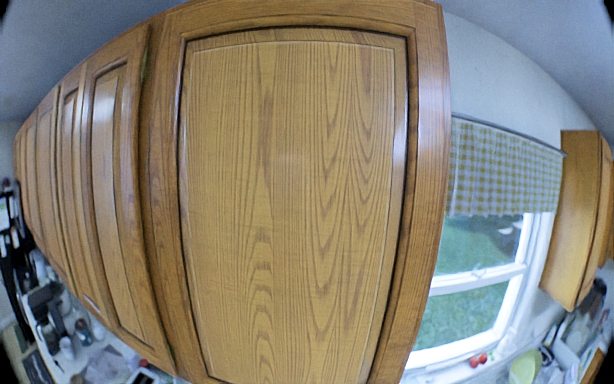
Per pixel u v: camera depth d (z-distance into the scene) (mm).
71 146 307
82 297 370
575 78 283
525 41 391
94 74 281
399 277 271
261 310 291
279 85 256
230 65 258
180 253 301
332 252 273
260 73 256
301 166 264
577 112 413
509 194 482
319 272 277
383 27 240
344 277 275
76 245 340
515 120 506
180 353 349
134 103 276
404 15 230
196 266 293
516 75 483
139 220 305
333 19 243
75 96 297
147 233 319
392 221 268
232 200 276
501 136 466
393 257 277
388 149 253
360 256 270
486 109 519
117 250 313
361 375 299
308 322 287
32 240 760
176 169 288
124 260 318
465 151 489
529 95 482
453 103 532
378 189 260
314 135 259
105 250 319
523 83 481
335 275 276
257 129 264
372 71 245
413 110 248
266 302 289
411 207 259
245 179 272
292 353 297
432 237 259
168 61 262
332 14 239
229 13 248
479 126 480
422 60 236
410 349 302
